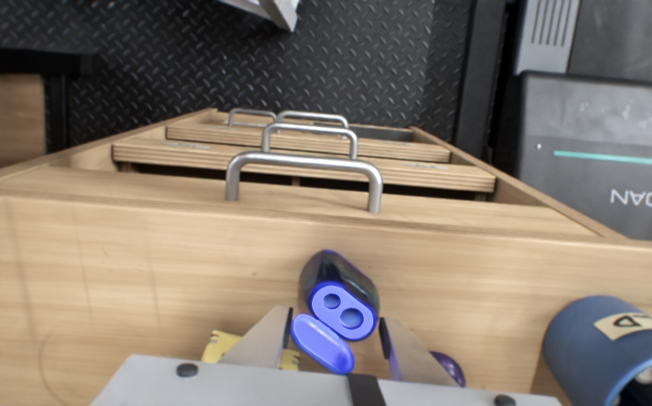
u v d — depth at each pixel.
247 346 0.207
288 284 0.288
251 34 1.091
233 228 0.279
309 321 0.246
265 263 0.285
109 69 1.097
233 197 0.355
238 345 0.207
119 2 1.067
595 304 0.283
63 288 0.284
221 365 0.158
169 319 0.290
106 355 0.294
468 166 0.625
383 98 1.132
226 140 0.747
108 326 0.290
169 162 0.552
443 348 0.301
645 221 0.977
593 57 0.990
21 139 1.002
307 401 0.144
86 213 0.274
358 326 0.249
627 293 0.297
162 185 0.382
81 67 1.048
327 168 0.353
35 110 0.991
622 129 0.968
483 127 1.109
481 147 1.119
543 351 0.303
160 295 0.287
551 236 0.296
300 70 1.112
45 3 1.062
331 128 0.576
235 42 1.094
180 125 0.758
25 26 1.071
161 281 0.285
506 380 0.307
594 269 0.293
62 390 0.298
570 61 0.990
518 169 0.962
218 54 1.098
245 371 0.156
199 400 0.139
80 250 0.279
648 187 0.974
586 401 0.245
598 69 0.995
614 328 0.255
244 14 1.082
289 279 0.287
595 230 0.372
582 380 0.251
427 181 0.567
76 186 0.355
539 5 0.959
